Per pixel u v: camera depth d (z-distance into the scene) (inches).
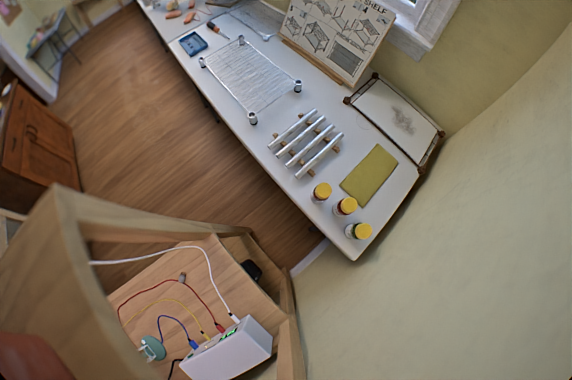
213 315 13.75
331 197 21.53
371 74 30.58
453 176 16.81
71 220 3.76
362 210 20.80
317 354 9.27
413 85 26.91
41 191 25.85
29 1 42.48
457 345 3.36
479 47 15.51
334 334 10.67
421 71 24.38
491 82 16.24
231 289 15.29
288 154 23.88
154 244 41.14
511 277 3.76
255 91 26.39
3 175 14.66
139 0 46.49
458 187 14.40
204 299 14.51
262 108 25.00
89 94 64.59
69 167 41.00
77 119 58.26
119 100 62.77
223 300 14.55
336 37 27.13
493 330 2.57
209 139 56.25
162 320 12.62
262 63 30.91
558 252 2.15
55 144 37.92
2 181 14.49
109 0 93.48
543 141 6.30
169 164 52.08
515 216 5.94
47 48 65.20
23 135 24.26
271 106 27.04
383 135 25.36
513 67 12.88
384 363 5.23
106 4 93.62
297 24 30.68
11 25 29.72
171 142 55.36
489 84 16.60
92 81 68.38
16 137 21.31
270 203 48.44
